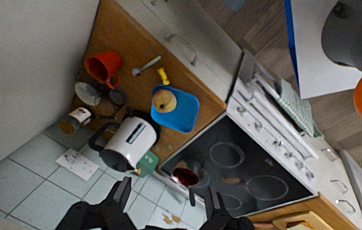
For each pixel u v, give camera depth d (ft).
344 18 1.687
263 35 4.135
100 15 1.861
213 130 2.472
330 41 1.875
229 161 2.780
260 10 3.861
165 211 3.249
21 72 1.567
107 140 3.219
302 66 2.245
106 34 1.974
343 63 2.037
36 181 2.354
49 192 2.383
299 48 2.133
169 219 3.226
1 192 2.113
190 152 2.873
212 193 0.617
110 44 2.036
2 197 2.100
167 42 2.226
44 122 2.530
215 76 2.605
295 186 2.763
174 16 2.687
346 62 1.809
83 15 1.736
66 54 1.921
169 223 3.189
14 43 1.317
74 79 2.420
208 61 2.692
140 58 2.052
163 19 2.435
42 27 1.434
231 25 4.169
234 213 3.723
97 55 1.870
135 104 2.507
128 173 3.152
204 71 2.469
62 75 2.122
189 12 3.127
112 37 1.978
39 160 2.473
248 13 3.947
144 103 2.455
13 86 1.597
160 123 2.509
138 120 2.469
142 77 2.204
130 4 2.108
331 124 5.068
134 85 2.309
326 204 2.822
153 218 3.062
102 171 2.905
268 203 3.212
